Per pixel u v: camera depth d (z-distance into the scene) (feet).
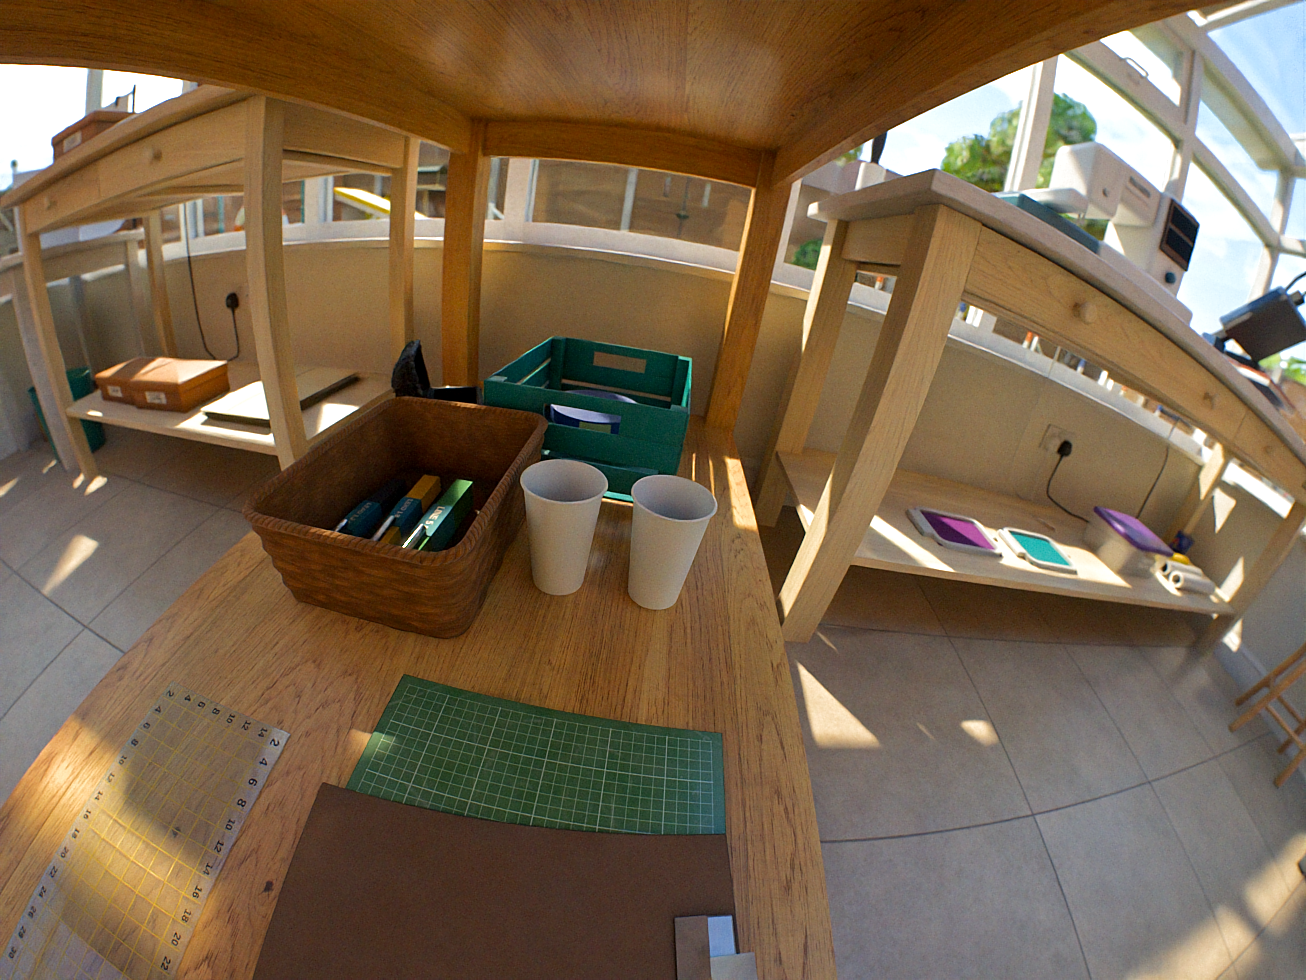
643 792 1.038
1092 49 1.749
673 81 1.495
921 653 2.722
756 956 0.699
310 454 1.436
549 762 1.070
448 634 1.341
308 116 1.513
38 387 2.007
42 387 2.049
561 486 1.638
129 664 0.883
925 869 1.465
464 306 2.998
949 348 3.317
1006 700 2.379
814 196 15.398
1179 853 1.172
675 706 1.300
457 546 1.163
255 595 1.297
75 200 1.239
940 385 3.502
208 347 3.672
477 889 0.747
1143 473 3.633
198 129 1.207
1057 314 1.521
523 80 1.602
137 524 2.332
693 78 1.429
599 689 1.314
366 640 1.280
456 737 1.074
